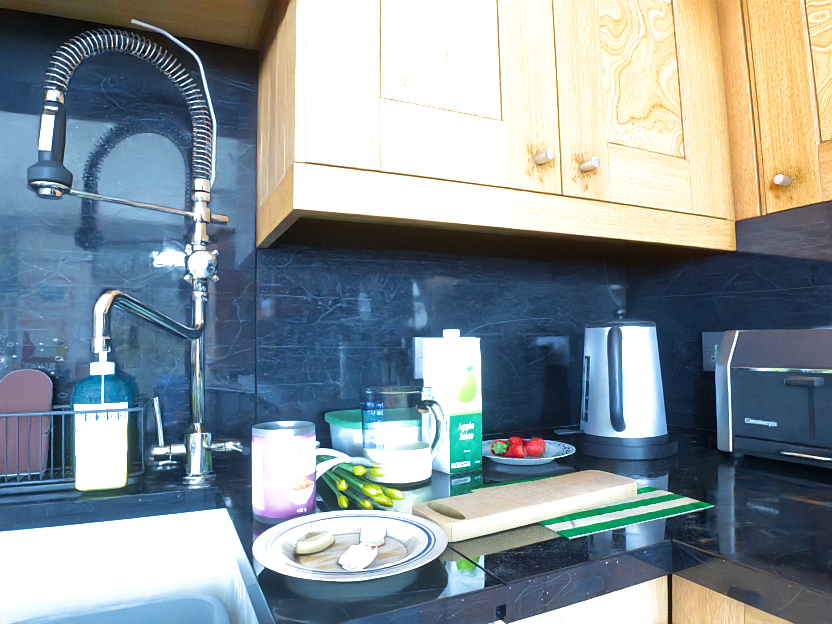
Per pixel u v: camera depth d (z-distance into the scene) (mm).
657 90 1058
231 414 977
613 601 529
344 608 414
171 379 938
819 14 970
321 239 1071
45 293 863
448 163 832
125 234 921
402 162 798
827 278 961
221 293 984
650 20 1066
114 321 905
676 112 1078
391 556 506
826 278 962
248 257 1008
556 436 1162
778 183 1014
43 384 821
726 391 896
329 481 759
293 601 426
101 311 571
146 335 926
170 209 827
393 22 815
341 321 1077
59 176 680
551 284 1306
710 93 1120
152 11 897
